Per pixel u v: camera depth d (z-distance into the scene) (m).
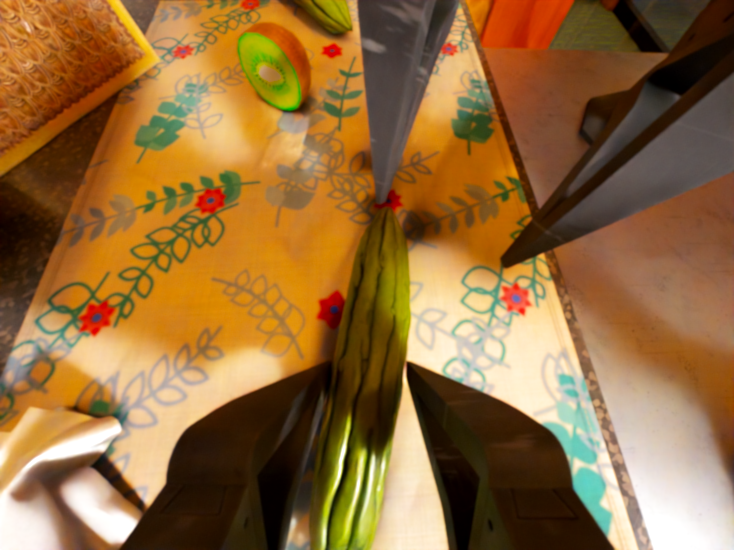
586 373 0.157
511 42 0.623
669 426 0.283
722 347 0.315
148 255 0.178
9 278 0.170
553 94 0.475
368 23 0.069
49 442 0.111
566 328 0.166
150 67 0.246
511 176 0.209
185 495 0.058
